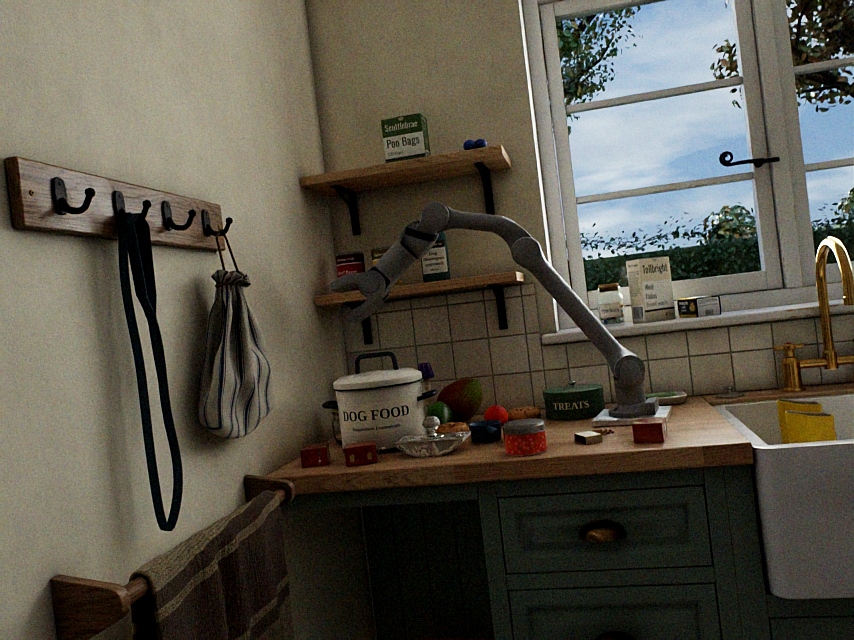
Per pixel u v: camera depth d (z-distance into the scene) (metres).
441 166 1.875
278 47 1.885
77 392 1.018
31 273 0.959
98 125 1.130
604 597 1.412
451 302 2.050
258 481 1.443
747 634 1.360
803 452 1.288
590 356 1.975
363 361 2.107
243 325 1.347
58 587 0.927
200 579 1.086
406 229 1.720
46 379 0.963
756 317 1.864
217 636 1.103
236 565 1.180
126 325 1.141
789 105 2.050
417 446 1.537
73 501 0.986
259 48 1.766
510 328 2.018
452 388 1.893
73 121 1.074
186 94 1.402
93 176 1.074
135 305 1.170
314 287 1.942
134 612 0.991
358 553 2.040
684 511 1.385
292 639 1.381
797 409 1.614
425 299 2.065
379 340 2.098
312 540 1.743
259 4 1.796
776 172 2.047
